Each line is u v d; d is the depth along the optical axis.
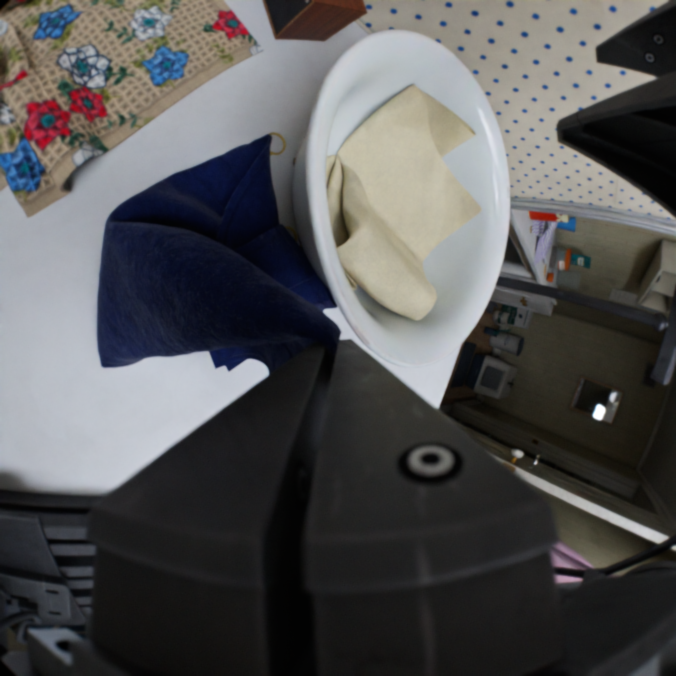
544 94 0.200
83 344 0.145
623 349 2.025
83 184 0.116
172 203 0.144
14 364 0.107
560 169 0.314
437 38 0.186
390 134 0.198
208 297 0.106
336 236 0.200
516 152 0.331
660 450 1.374
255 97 0.171
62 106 0.073
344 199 0.193
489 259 0.261
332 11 0.129
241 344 0.115
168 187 0.150
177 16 0.098
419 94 0.161
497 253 0.260
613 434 1.958
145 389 0.185
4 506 0.088
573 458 1.781
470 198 0.253
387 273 0.202
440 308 0.253
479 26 0.151
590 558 0.581
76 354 0.142
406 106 0.171
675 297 0.220
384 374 0.065
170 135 0.144
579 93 0.169
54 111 0.069
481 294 0.259
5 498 0.092
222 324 0.108
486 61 0.194
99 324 0.139
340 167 0.197
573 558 0.522
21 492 0.108
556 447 1.932
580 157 0.265
